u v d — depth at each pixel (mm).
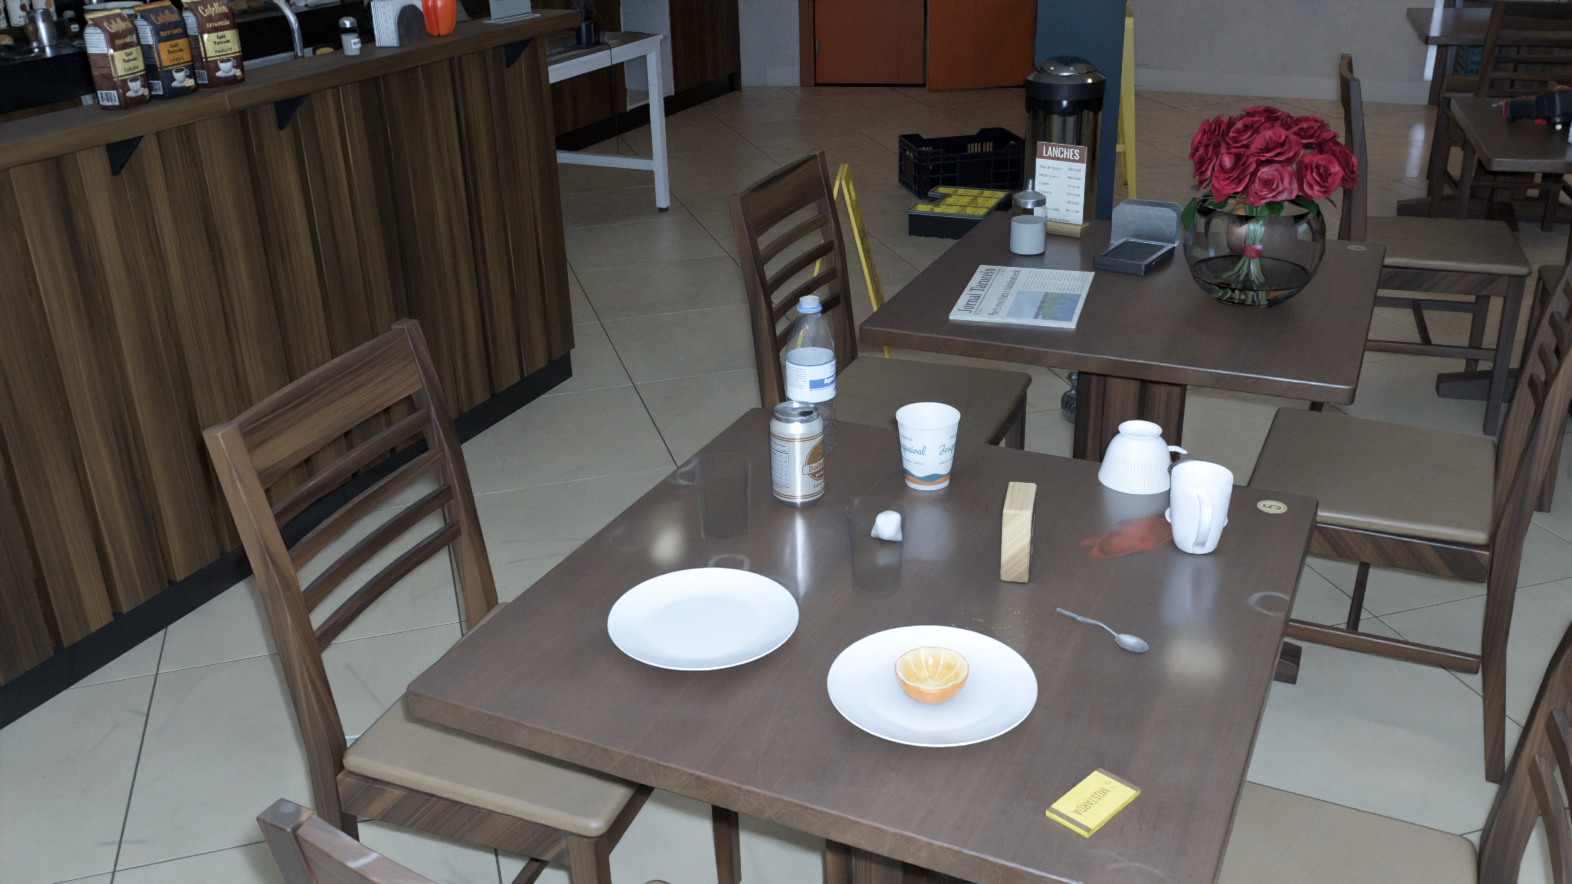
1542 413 2090
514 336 3858
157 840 2317
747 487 1772
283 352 3119
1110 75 4870
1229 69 7895
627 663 1410
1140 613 1468
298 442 1743
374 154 3248
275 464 1696
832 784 1224
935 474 1737
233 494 1633
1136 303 2381
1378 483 2370
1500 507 2540
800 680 1373
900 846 1170
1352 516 2273
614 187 6365
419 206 3418
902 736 1258
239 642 2877
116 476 2733
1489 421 3605
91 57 2519
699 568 1584
